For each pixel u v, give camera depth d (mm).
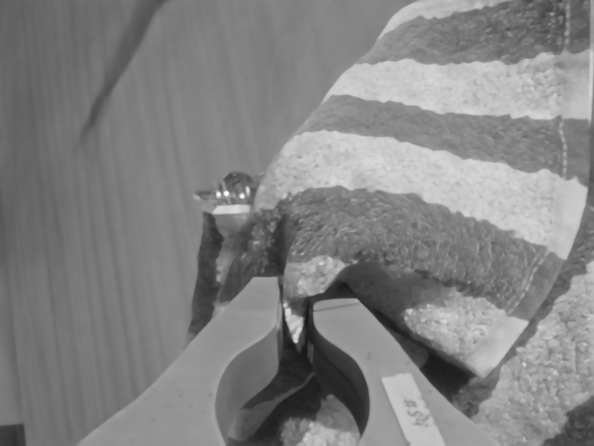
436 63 169
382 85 166
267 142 254
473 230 132
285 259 154
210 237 171
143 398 110
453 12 172
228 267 178
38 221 523
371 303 144
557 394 142
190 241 307
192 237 305
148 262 346
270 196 150
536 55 154
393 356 120
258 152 259
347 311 135
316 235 135
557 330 141
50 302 495
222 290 179
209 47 293
